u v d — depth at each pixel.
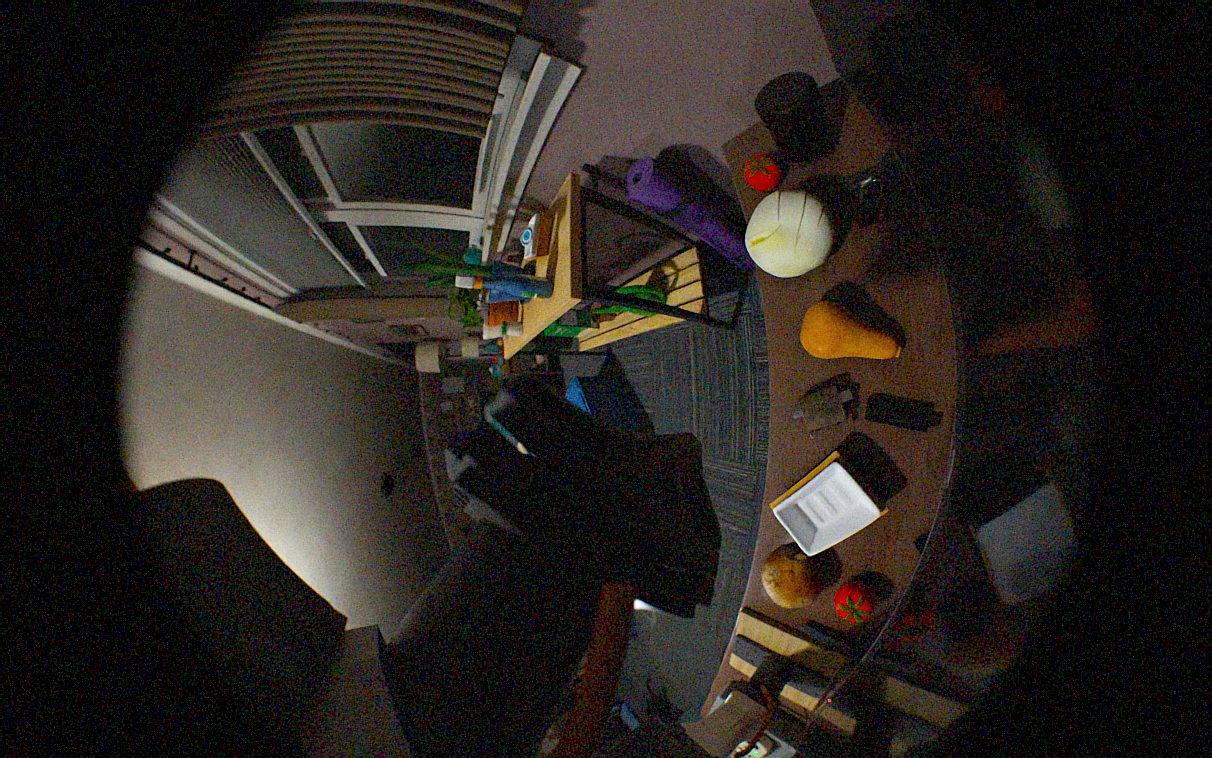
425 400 4.866
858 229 0.161
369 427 1.992
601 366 1.744
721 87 0.225
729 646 0.306
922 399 0.128
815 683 0.133
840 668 0.125
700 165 0.453
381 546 1.602
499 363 2.158
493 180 0.519
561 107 0.285
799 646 0.186
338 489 1.164
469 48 0.100
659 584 0.054
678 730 0.084
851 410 0.199
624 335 1.088
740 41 0.125
